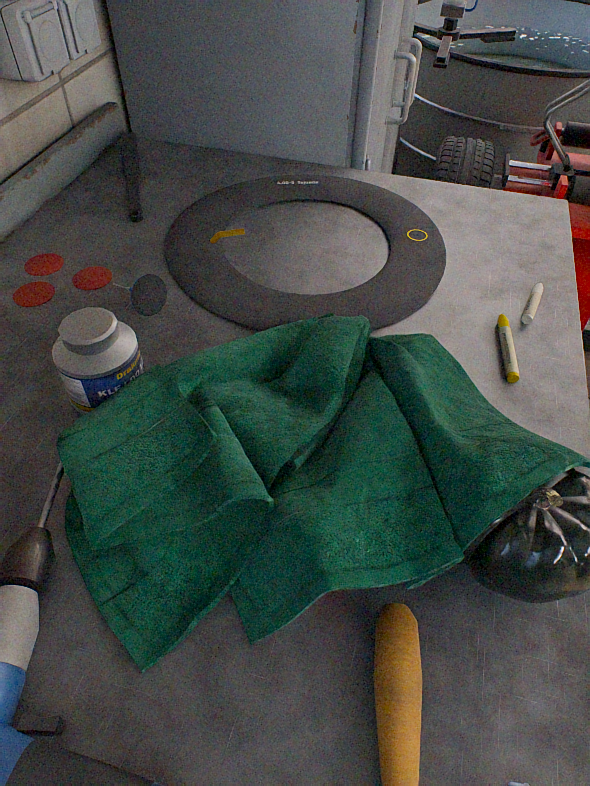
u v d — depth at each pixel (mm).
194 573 399
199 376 480
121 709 349
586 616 393
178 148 868
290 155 898
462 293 636
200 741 338
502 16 2473
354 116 828
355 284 644
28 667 365
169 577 397
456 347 576
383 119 1011
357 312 600
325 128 852
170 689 357
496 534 354
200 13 784
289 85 821
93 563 408
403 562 363
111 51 871
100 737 339
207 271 644
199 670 365
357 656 373
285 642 378
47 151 745
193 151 862
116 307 609
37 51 641
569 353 573
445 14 1635
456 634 383
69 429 440
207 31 798
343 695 357
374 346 512
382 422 430
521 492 357
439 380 489
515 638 382
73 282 636
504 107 1858
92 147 819
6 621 346
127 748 335
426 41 1912
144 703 352
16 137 715
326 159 887
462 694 358
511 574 353
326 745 338
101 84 862
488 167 1514
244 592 389
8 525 432
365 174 822
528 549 346
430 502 381
